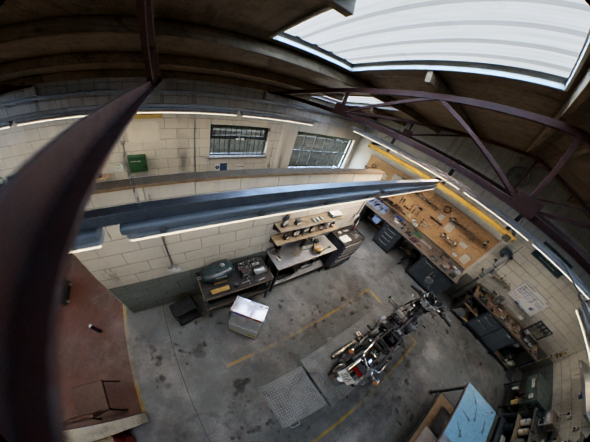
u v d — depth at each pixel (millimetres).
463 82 1081
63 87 1520
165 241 1830
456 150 3692
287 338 2758
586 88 264
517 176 2677
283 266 2878
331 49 1337
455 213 4005
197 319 2612
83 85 1698
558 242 761
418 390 2297
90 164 177
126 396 1435
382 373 2516
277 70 2096
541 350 2247
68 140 139
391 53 1174
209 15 789
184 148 3435
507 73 676
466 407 1476
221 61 1808
